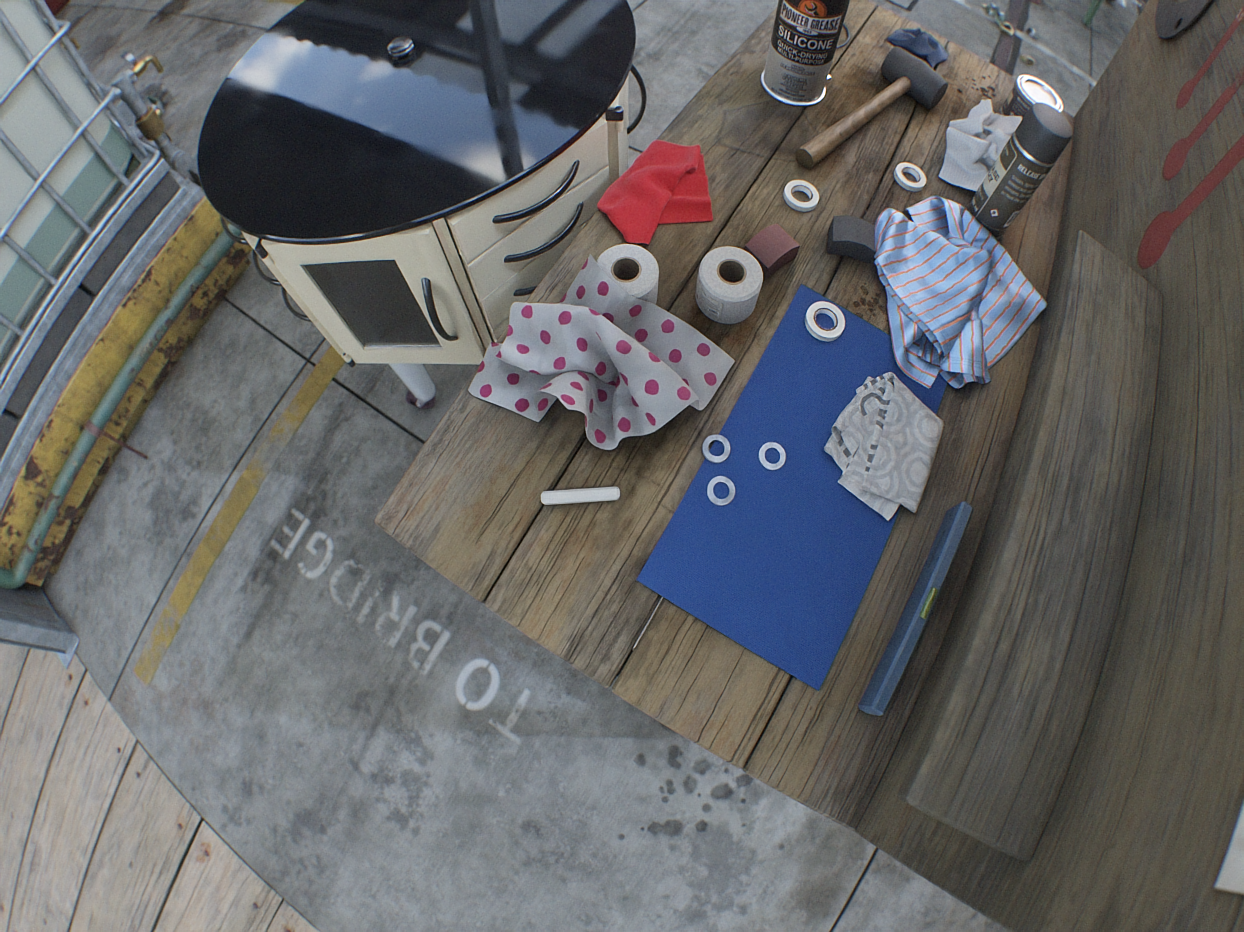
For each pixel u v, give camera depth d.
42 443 1.140
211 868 1.150
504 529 0.591
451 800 1.254
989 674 0.302
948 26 2.197
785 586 0.577
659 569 0.581
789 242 0.669
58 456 1.210
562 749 1.301
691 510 0.599
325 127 0.693
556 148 0.671
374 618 1.380
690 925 1.175
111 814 1.158
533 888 1.197
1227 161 0.319
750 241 0.670
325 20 0.784
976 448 0.627
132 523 1.430
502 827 1.240
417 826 1.231
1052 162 0.575
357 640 1.362
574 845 1.232
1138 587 0.302
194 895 1.118
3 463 1.049
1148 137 0.498
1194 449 0.294
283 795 1.232
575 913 1.180
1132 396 0.360
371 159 0.669
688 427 0.627
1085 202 0.660
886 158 0.760
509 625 1.385
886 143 0.770
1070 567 0.321
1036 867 0.260
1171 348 0.359
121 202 1.120
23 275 0.939
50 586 1.352
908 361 0.653
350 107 0.704
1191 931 0.134
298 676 1.327
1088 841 0.233
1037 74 2.135
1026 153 0.580
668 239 0.701
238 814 1.205
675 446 0.621
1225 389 0.276
